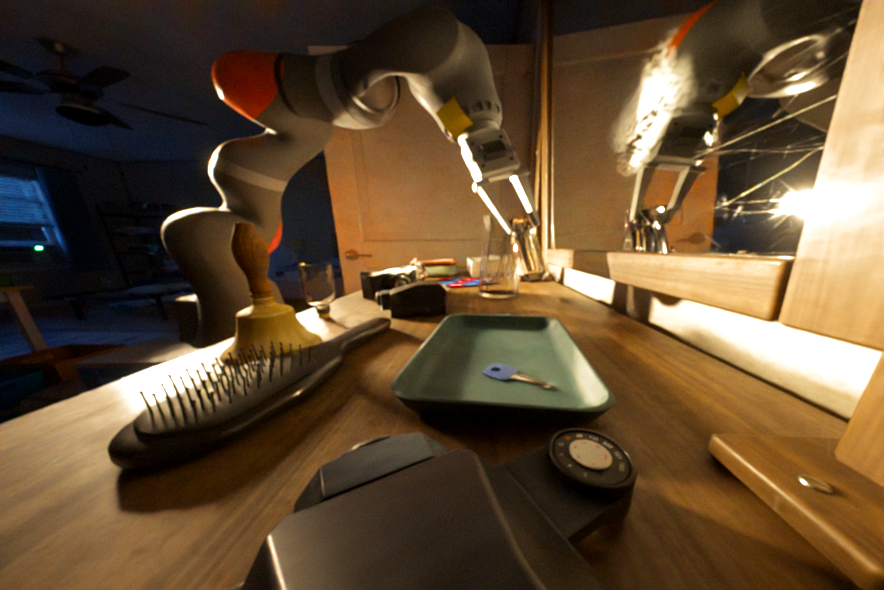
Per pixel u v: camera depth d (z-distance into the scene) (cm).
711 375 20.5
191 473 12.0
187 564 8.5
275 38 172.5
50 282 350.4
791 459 11.0
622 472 9.5
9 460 12.8
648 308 36.5
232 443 13.8
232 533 9.5
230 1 146.3
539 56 100.6
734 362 24.1
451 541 5.3
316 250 440.9
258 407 15.1
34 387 122.4
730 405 16.7
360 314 40.0
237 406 14.5
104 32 166.5
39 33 166.8
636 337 29.0
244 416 14.3
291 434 14.4
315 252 442.0
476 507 6.2
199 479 11.7
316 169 404.8
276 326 24.5
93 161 389.5
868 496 9.3
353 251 128.6
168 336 75.0
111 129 301.5
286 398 16.3
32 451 13.4
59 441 14.1
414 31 34.2
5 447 13.7
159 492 11.1
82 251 369.9
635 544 9.0
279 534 6.2
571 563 5.9
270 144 58.6
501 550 5.0
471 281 73.3
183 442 12.4
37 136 318.4
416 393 17.6
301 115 52.1
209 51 183.4
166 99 241.9
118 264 416.2
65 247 356.3
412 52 35.3
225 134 317.5
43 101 243.4
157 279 421.8
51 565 8.5
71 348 155.5
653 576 8.1
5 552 8.9
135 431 12.7
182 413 13.1
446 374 20.4
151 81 215.7
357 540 5.7
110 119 223.1
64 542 9.2
